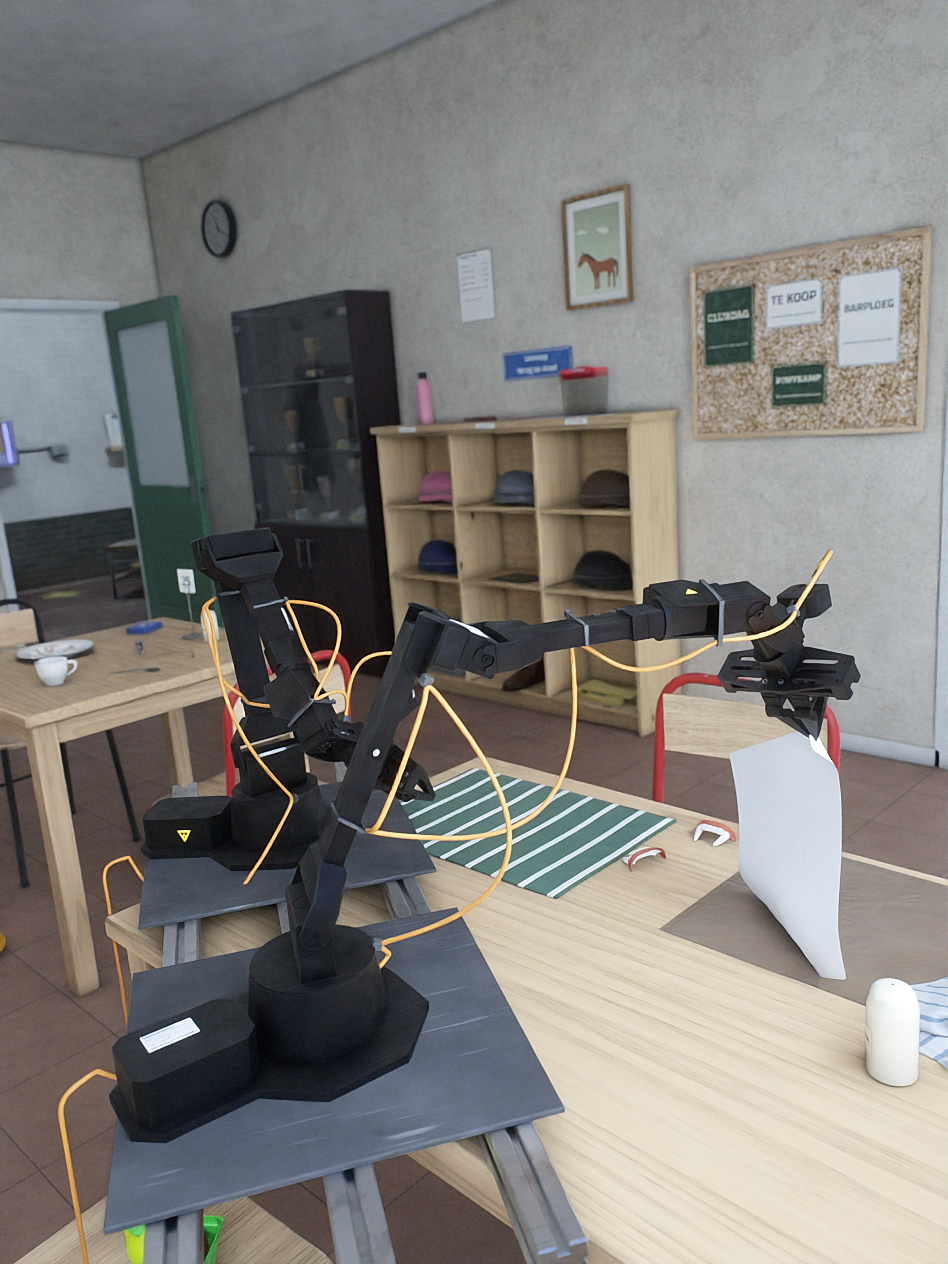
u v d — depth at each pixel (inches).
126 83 193.88
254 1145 34.19
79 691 101.45
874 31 128.86
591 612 180.17
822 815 45.89
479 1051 38.08
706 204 148.99
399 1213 71.56
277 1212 72.53
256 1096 36.38
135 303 252.16
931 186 127.89
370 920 51.99
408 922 47.81
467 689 192.95
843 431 141.16
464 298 185.33
